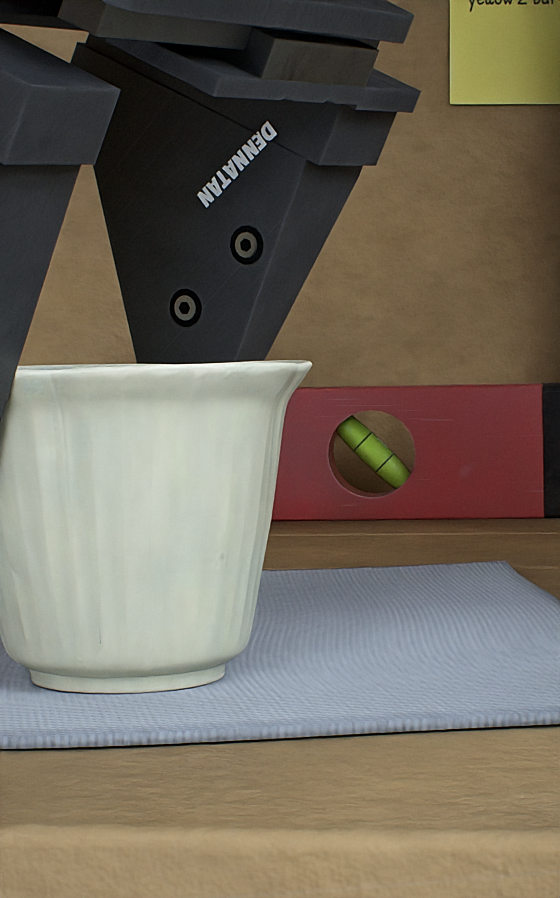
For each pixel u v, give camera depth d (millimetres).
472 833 269
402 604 493
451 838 268
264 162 408
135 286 429
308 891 271
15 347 348
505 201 834
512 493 752
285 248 413
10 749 331
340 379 847
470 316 838
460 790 294
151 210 424
